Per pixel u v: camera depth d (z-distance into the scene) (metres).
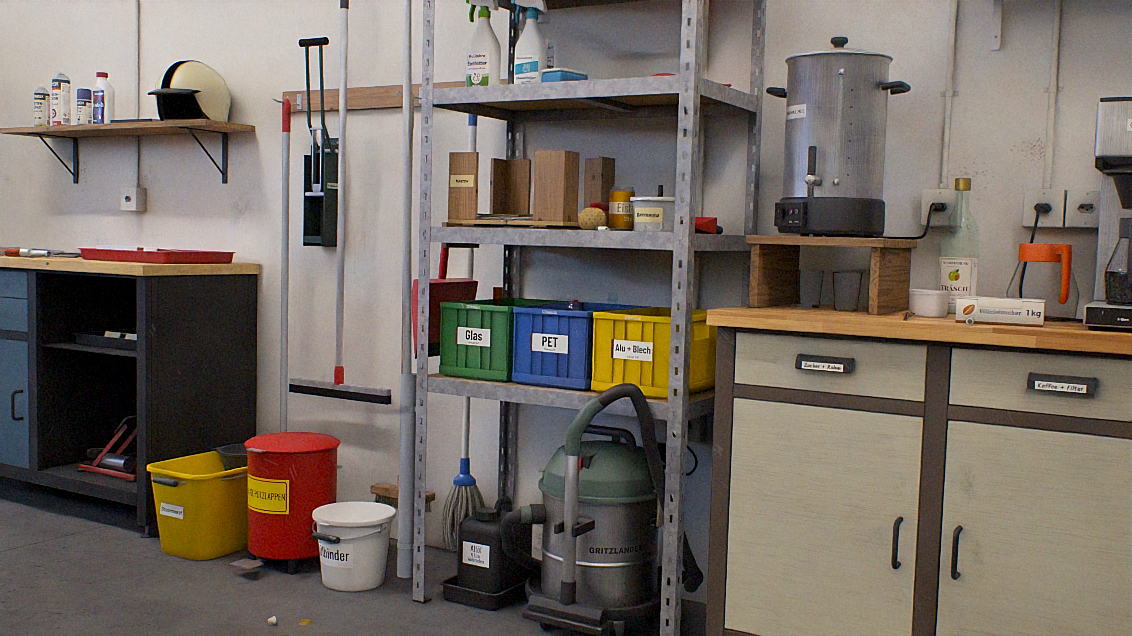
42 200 4.439
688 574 2.629
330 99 3.605
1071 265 2.514
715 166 2.947
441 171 3.412
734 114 2.894
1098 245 2.287
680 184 2.510
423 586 2.957
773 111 2.856
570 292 3.198
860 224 2.458
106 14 4.180
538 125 3.224
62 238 4.386
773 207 2.870
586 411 2.554
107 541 3.459
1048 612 2.154
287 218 3.646
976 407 2.205
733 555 2.489
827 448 2.364
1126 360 2.062
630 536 2.672
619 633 2.681
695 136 2.509
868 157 2.461
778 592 2.438
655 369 2.615
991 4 2.573
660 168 3.030
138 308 3.457
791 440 2.405
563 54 3.168
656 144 3.032
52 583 3.041
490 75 2.879
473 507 3.293
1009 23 2.555
